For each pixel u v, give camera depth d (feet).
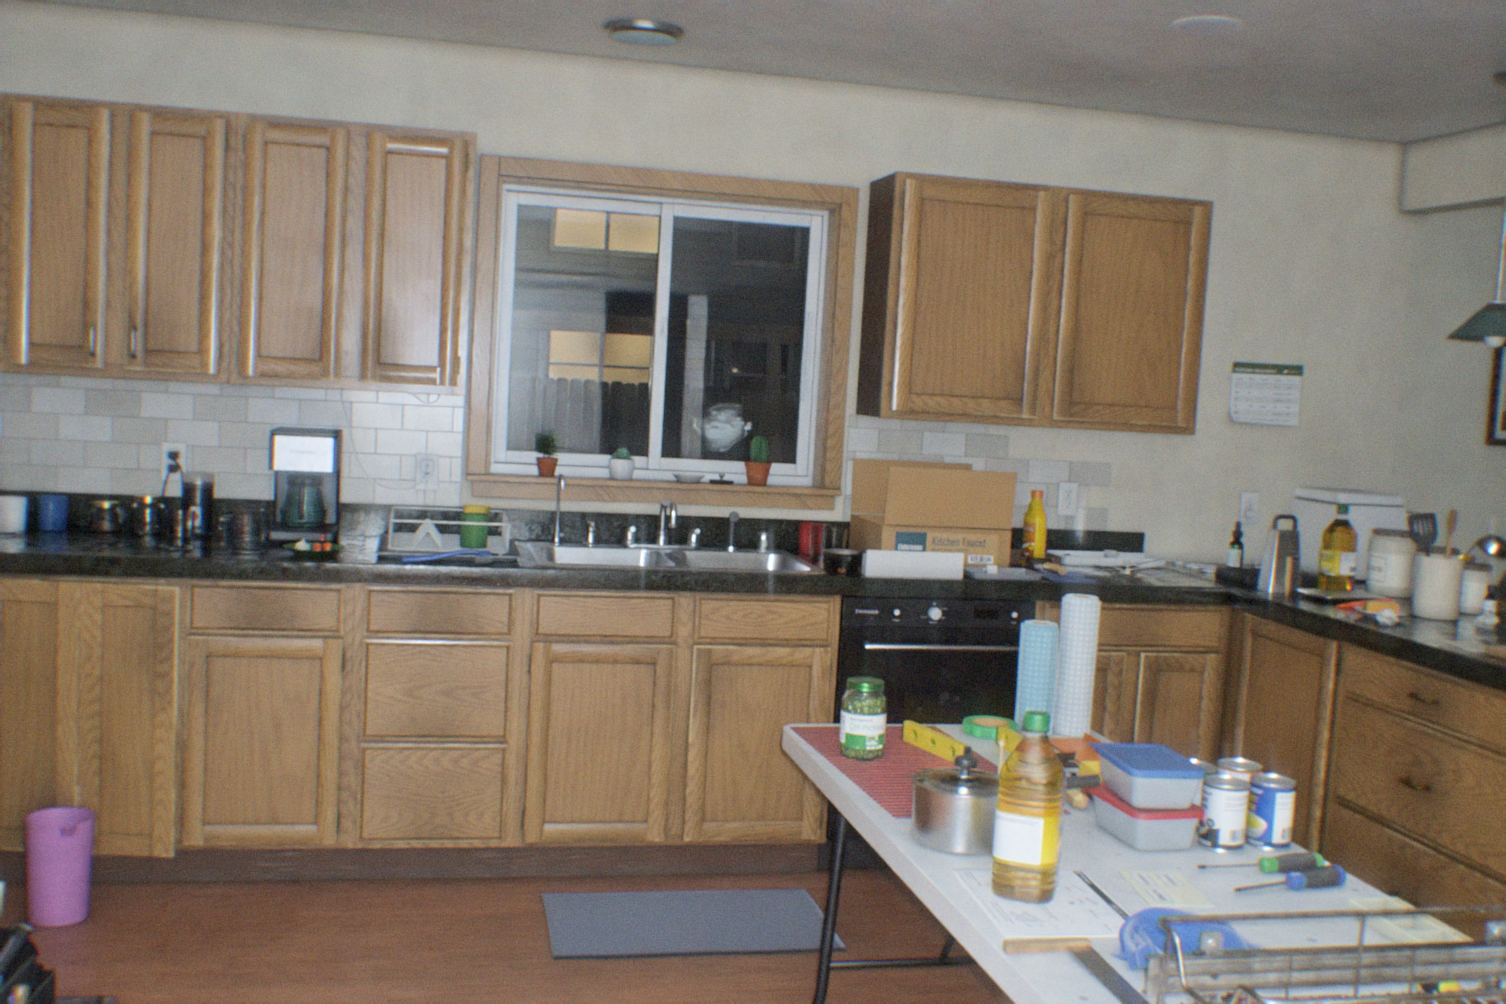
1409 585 15.000
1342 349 17.413
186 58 14.384
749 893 13.960
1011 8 12.321
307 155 13.729
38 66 14.102
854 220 15.934
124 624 12.567
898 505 14.929
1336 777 13.241
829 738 10.045
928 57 14.354
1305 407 17.379
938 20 12.878
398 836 13.492
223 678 13.050
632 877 14.258
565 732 13.760
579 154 15.291
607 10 13.212
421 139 13.913
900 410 15.186
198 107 14.451
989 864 7.582
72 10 14.120
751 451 16.084
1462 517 17.988
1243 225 16.985
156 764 12.669
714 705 14.046
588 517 15.634
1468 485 17.964
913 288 15.092
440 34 14.565
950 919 6.999
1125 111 16.447
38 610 12.511
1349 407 17.506
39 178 13.249
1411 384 17.659
